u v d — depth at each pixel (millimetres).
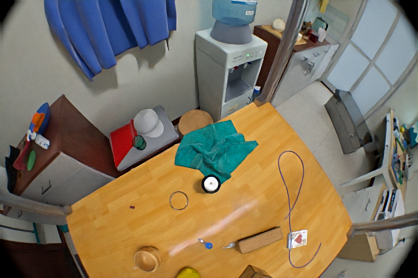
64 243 733
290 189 484
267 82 568
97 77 622
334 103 1403
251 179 511
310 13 1015
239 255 381
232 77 996
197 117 1147
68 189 529
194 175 521
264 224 431
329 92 1768
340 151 1296
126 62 679
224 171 523
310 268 309
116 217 433
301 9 245
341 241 335
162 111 1019
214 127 606
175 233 422
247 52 655
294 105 1598
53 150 351
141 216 444
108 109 839
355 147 1084
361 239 399
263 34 902
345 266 459
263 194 483
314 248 353
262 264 355
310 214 428
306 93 1712
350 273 338
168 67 893
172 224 437
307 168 519
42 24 177
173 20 589
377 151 1167
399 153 472
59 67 404
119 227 415
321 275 605
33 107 386
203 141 580
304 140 1375
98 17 324
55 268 397
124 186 494
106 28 433
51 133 388
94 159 646
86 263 302
